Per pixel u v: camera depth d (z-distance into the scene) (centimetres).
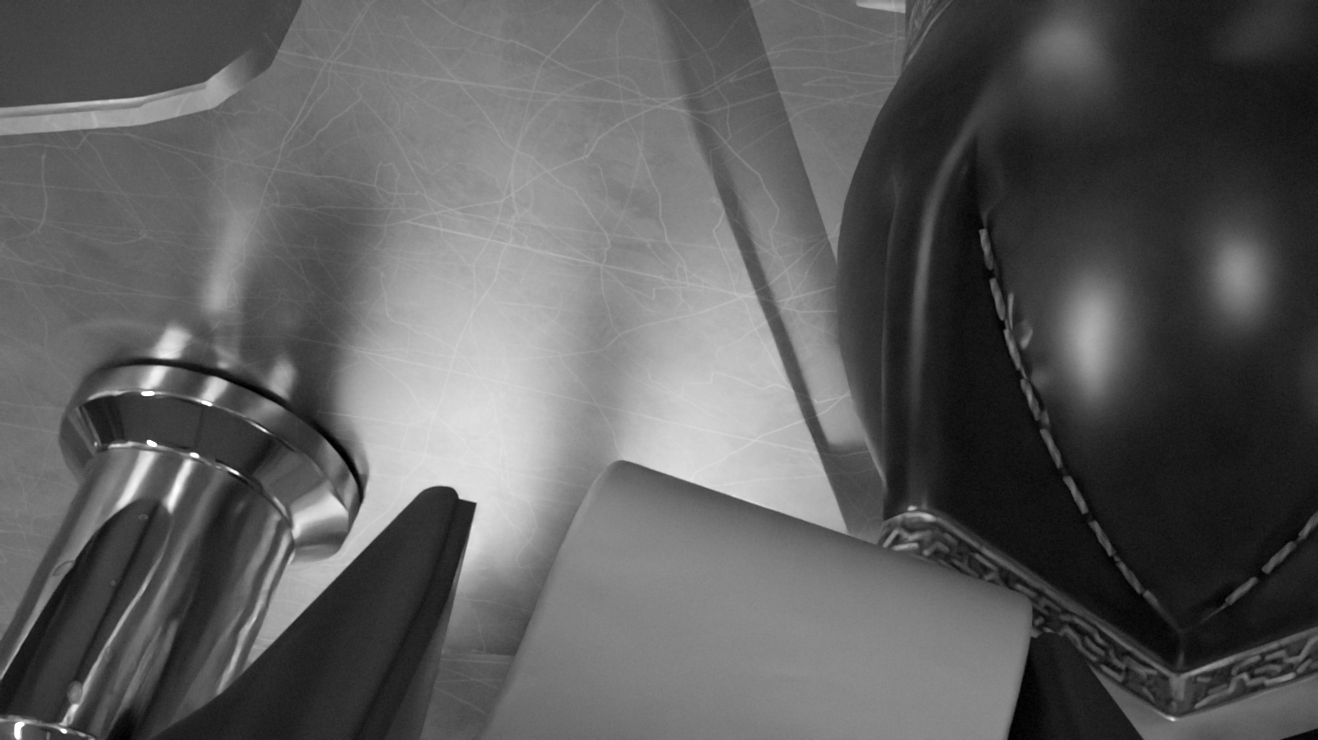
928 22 22.6
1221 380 17.8
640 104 27.4
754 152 28.0
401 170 29.7
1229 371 17.7
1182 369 17.8
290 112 29.3
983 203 19.1
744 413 32.6
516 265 30.9
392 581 8.8
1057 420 18.5
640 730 9.3
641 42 26.4
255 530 35.5
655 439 33.8
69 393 37.2
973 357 18.3
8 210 32.9
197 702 33.7
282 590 41.6
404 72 28.0
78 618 33.2
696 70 26.7
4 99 31.5
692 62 26.6
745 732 9.3
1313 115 18.0
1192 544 18.2
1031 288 18.6
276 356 34.5
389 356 33.7
